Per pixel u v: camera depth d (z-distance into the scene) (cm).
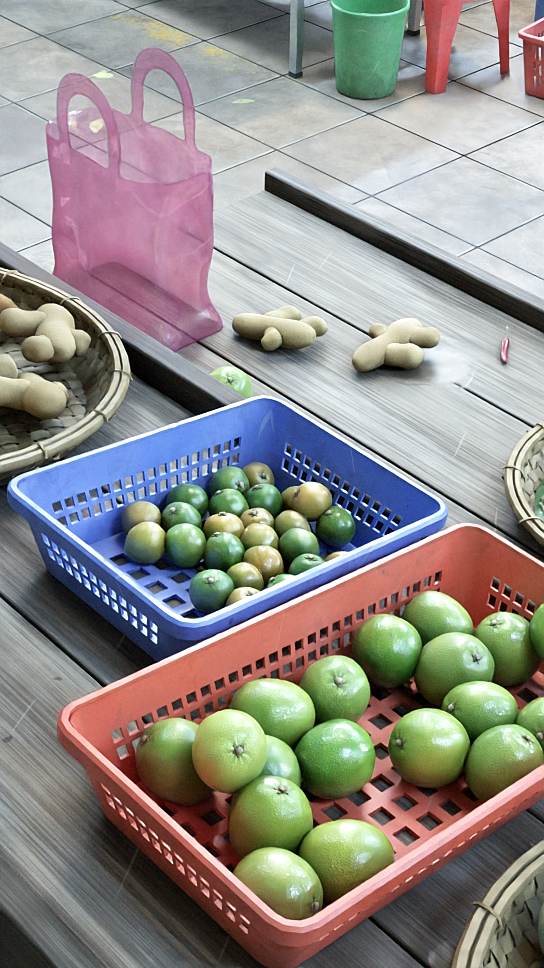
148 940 76.1
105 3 407.8
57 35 389.0
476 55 383.0
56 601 99.2
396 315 152.1
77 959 74.1
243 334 146.9
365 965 76.6
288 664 96.8
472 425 137.1
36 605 98.6
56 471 101.2
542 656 94.3
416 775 85.9
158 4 407.8
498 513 127.0
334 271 159.0
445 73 361.7
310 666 90.1
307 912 74.8
